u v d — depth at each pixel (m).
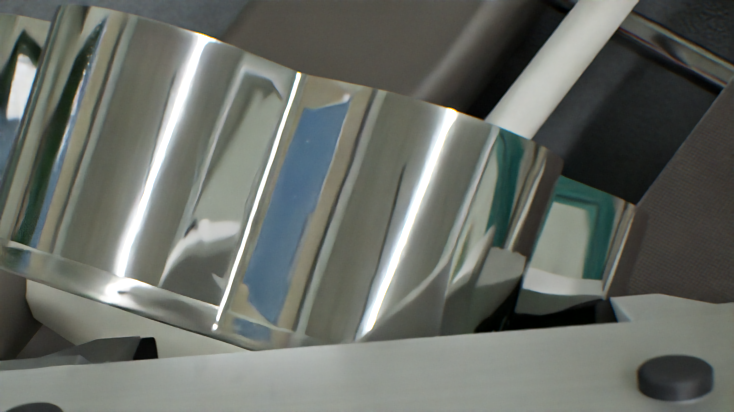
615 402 0.126
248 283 0.170
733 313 0.155
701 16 0.458
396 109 0.164
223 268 0.171
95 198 0.168
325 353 0.144
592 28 0.363
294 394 0.136
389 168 0.164
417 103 0.163
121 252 0.167
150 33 0.166
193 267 0.170
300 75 0.170
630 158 0.445
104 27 0.168
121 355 0.187
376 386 0.135
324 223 0.166
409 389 0.134
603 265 0.189
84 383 0.145
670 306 0.178
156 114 0.166
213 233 0.170
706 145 0.334
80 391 0.143
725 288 0.318
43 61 0.176
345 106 0.166
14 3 0.496
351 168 0.165
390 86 0.412
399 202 0.163
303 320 0.166
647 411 0.124
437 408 0.129
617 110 0.451
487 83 0.437
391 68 0.414
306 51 0.420
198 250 0.169
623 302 0.185
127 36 0.167
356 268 0.164
